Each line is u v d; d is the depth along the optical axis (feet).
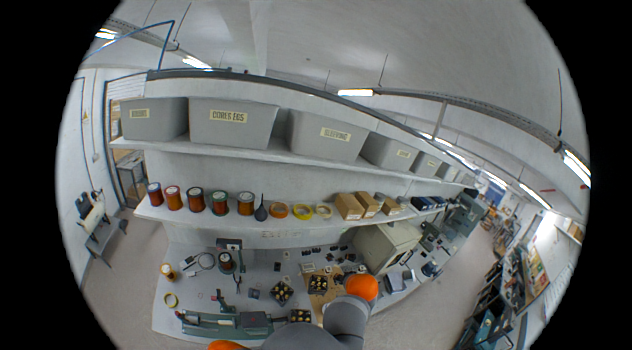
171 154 1.674
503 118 1.776
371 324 3.996
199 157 1.921
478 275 6.330
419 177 2.681
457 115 6.418
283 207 2.611
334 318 0.984
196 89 1.478
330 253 3.621
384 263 3.064
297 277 2.889
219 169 2.147
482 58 2.036
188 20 2.624
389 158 2.221
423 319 4.014
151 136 0.918
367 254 3.620
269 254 3.226
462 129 6.218
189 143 1.199
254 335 1.444
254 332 1.283
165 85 1.183
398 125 3.043
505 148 3.827
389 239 3.080
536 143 1.980
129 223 3.284
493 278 4.486
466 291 5.166
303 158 1.677
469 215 6.123
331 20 3.956
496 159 9.542
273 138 2.158
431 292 5.486
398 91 4.860
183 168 1.865
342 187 3.238
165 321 0.779
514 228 9.111
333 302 1.210
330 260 3.562
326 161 1.804
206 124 1.181
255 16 2.205
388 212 3.319
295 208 2.618
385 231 3.325
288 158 1.593
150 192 1.337
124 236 2.594
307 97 2.177
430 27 2.363
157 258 3.250
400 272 3.539
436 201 4.864
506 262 4.149
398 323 3.985
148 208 1.335
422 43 3.428
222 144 1.351
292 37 6.092
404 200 3.631
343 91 8.916
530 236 5.877
